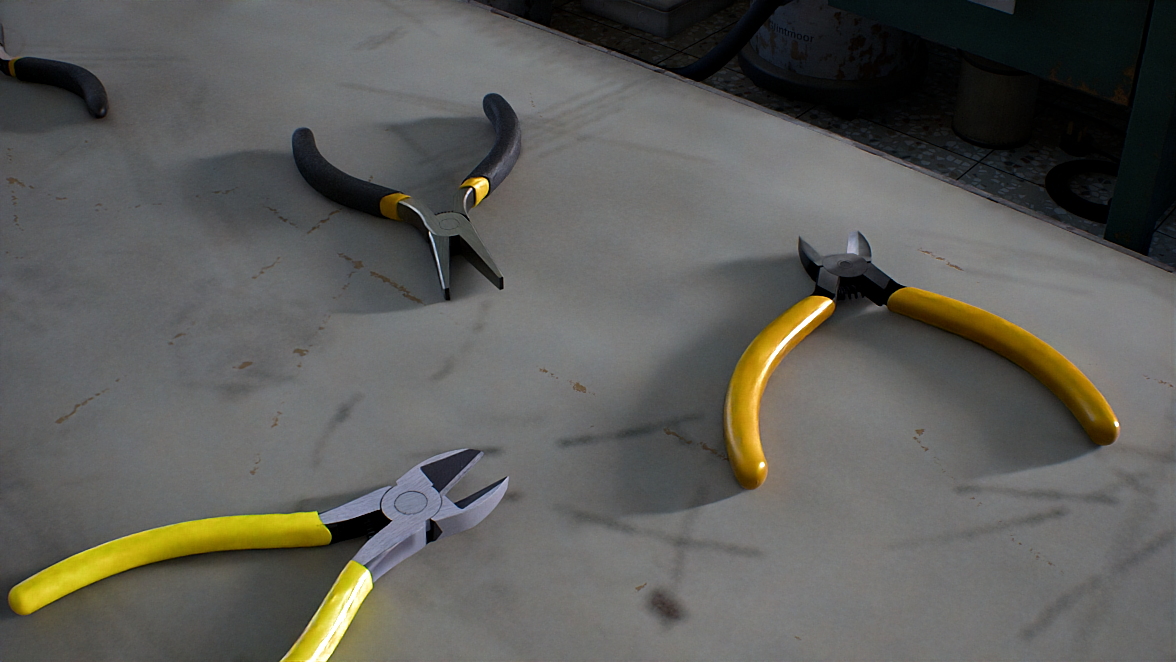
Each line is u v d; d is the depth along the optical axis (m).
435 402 0.389
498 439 0.376
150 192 0.483
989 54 1.695
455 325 0.418
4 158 0.506
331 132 0.516
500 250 0.450
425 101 0.535
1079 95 2.324
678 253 0.448
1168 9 1.506
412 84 0.547
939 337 0.411
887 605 0.326
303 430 0.379
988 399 0.387
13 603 0.319
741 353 0.405
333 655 0.315
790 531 0.347
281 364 0.403
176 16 0.607
